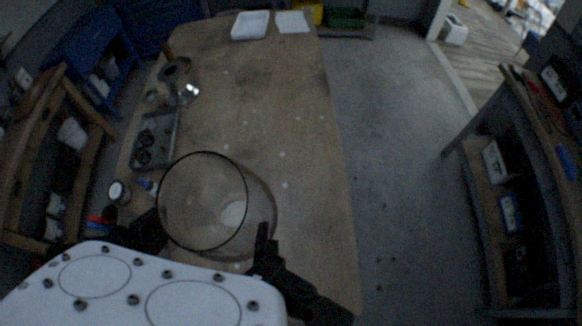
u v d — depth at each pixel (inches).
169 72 24.98
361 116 64.67
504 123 49.83
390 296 41.80
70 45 37.27
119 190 19.38
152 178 22.08
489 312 31.69
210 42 33.42
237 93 27.46
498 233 37.41
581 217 15.01
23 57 29.26
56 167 47.66
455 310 38.03
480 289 39.48
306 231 19.62
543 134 22.41
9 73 25.08
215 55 31.53
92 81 53.18
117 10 68.04
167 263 2.98
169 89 25.08
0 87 22.60
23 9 23.15
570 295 12.49
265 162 22.89
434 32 82.35
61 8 39.41
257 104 26.50
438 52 82.52
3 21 17.12
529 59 35.62
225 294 2.58
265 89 27.65
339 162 22.79
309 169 22.47
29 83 32.51
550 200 21.81
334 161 22.85
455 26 79.18
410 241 47.57
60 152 49.84
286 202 20.92
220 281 2.85
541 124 23.20
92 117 50.31
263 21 35.74
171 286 2.41
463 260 43.91
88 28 42.93
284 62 30.10
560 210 19.27
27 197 33.88
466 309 37.61
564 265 15.95
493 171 42.71
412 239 47.76
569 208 16.46
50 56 37.18
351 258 18.35
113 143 61.93
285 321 2.46
